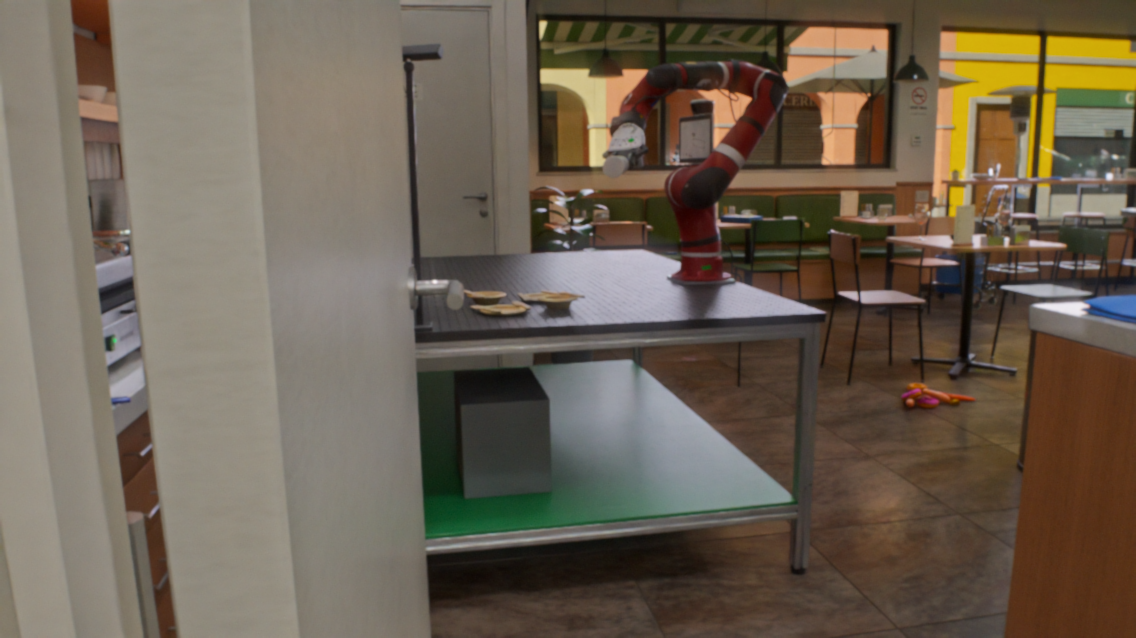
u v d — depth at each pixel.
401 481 0.739
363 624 0.434
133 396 1.272
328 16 0.391
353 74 0.486
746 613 2.165
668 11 6.815
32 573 0.169
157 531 1.405
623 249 7.094
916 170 7.447
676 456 2.700
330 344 0.366
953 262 6.140
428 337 2.033
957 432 3.602
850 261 4.373
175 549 0.258
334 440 0.366
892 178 7.420
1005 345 5.330
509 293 2.648
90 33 2.723
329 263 0.372
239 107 0.237
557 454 2.737
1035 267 7.833
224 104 0.236
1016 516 2.717
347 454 0.405
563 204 4.967
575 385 3.610
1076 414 0.921
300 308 0.299
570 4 6.672
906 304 4.391
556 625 2.125
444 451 2.780
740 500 2.332
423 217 4.527
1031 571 1.002
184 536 0.258
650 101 2.496
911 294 7.120
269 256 0.252
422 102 4.417
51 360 0.171
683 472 2.557
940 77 9.264
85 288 0.218
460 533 2.150
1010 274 7.716
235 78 0.236
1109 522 0.876
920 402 3.985
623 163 2.265
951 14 7.239
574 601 2.244
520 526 2.184
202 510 0.257
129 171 0.236
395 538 0.652
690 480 2.490
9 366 0.161
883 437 3.558
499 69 4.443
